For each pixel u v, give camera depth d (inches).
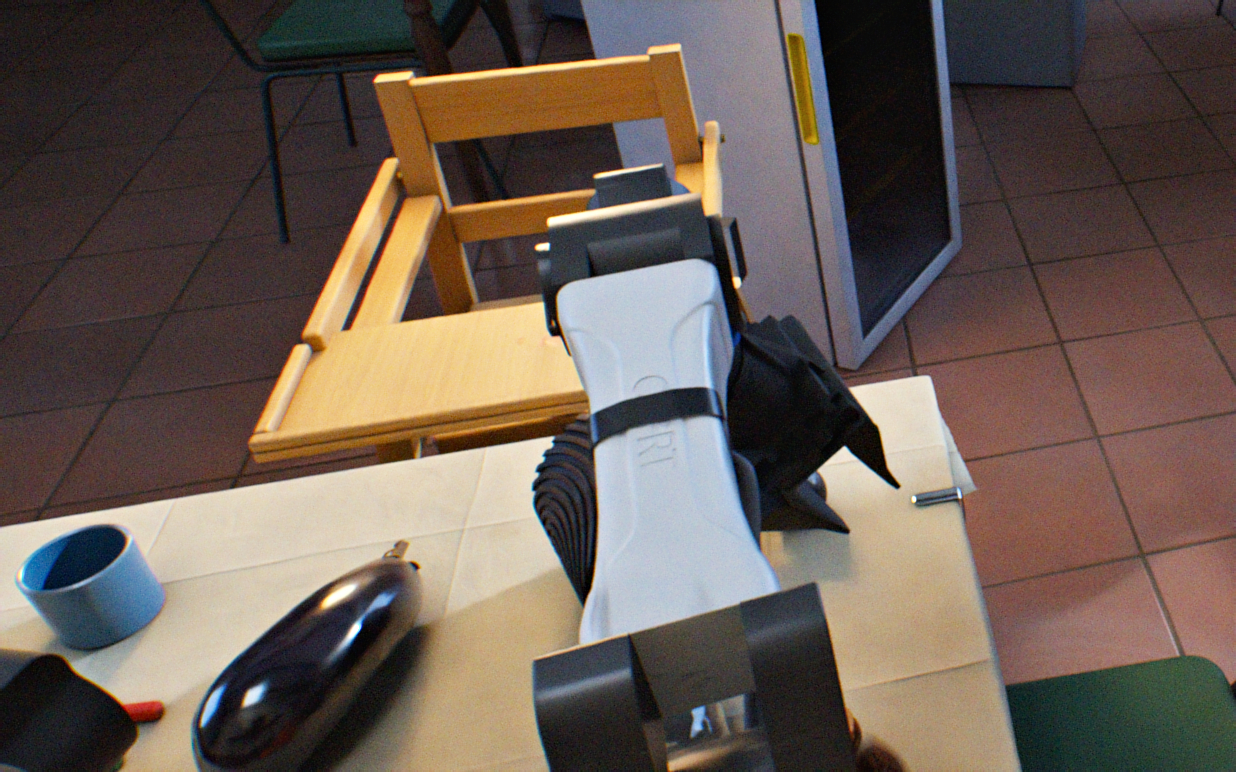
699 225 21.48
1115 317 101.15
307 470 86.16
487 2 126.21
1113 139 127.59
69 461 86.98
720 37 81.57
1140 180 120.40
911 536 40.40
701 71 83.71
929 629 37.19
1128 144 126.65
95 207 116.53
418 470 43.11
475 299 65.46
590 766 15.01
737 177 87.82
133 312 102.15
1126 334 99.16
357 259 54.61
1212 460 86.71
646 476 17.46
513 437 57.26
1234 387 93.46
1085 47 147.36
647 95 62.69
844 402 26.88
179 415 91.18
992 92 137.18
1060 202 116.74
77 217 115.00
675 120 63.37
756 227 89.83
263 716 31.43
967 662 36.17
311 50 104.83
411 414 45.76
